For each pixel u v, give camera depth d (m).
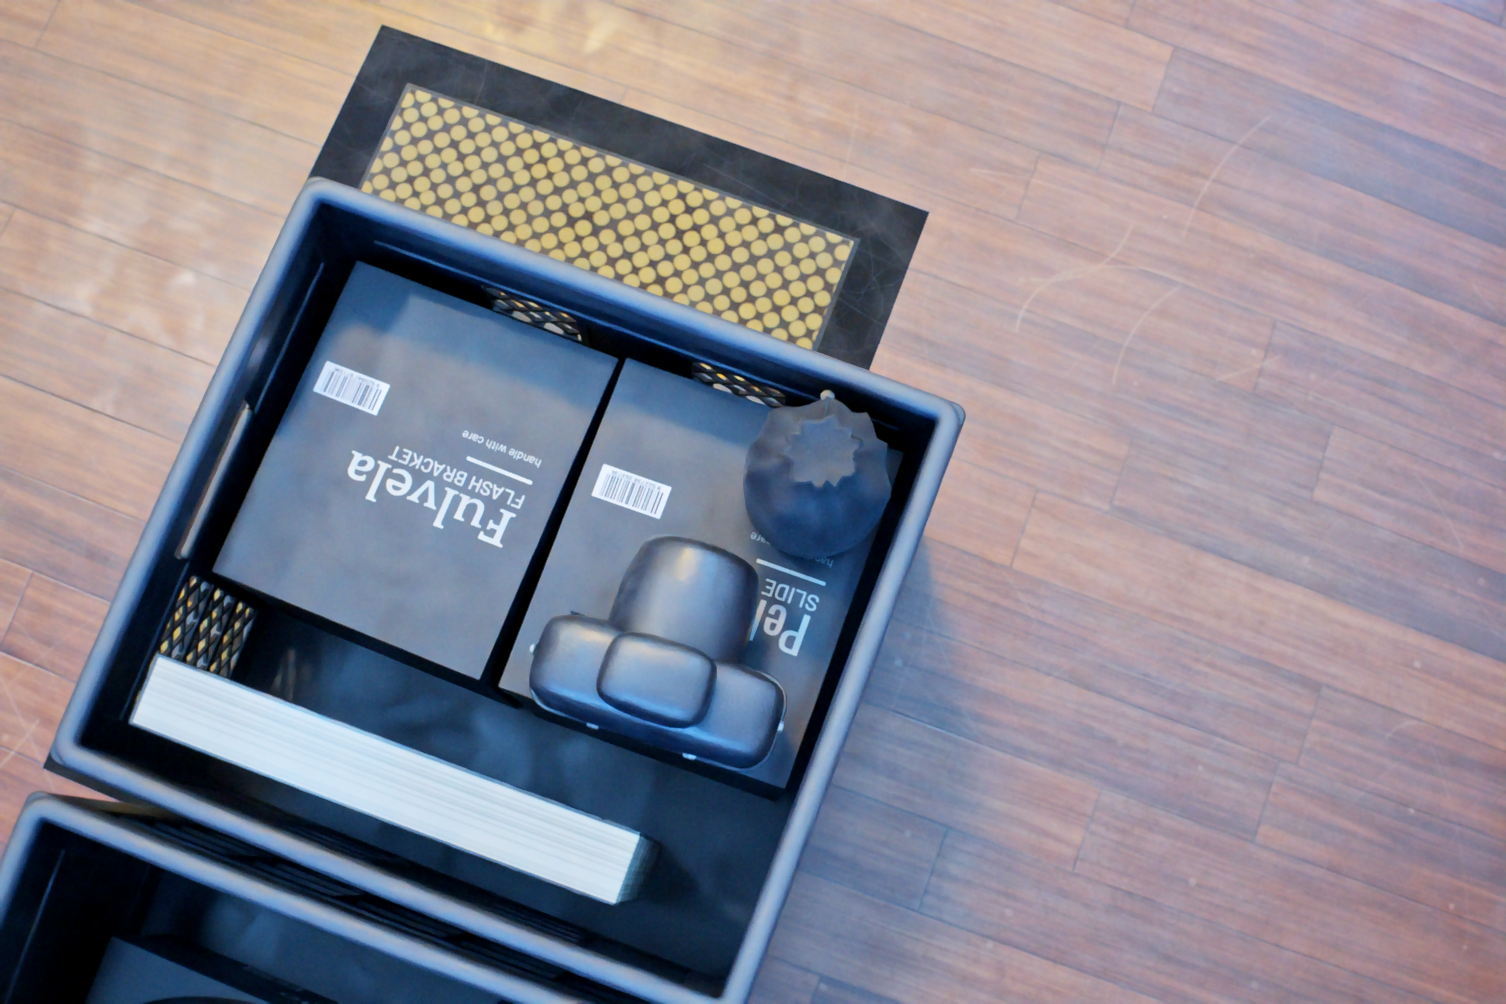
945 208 1.413
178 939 1.261
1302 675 1.341
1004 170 1.420
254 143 1.415
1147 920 1.301
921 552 1.355
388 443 1.139
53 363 1.375
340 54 1.432
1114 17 1.451
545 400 1.147
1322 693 1.338
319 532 1.127
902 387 1.065
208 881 1.004
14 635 1.330
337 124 1.419
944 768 1.322
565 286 1.081
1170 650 1.343
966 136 1.426
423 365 1.151
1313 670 1.341
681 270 1.393
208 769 1.296
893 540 1.052
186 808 1.007
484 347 1.154
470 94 1.424
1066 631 1.345
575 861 0.980
